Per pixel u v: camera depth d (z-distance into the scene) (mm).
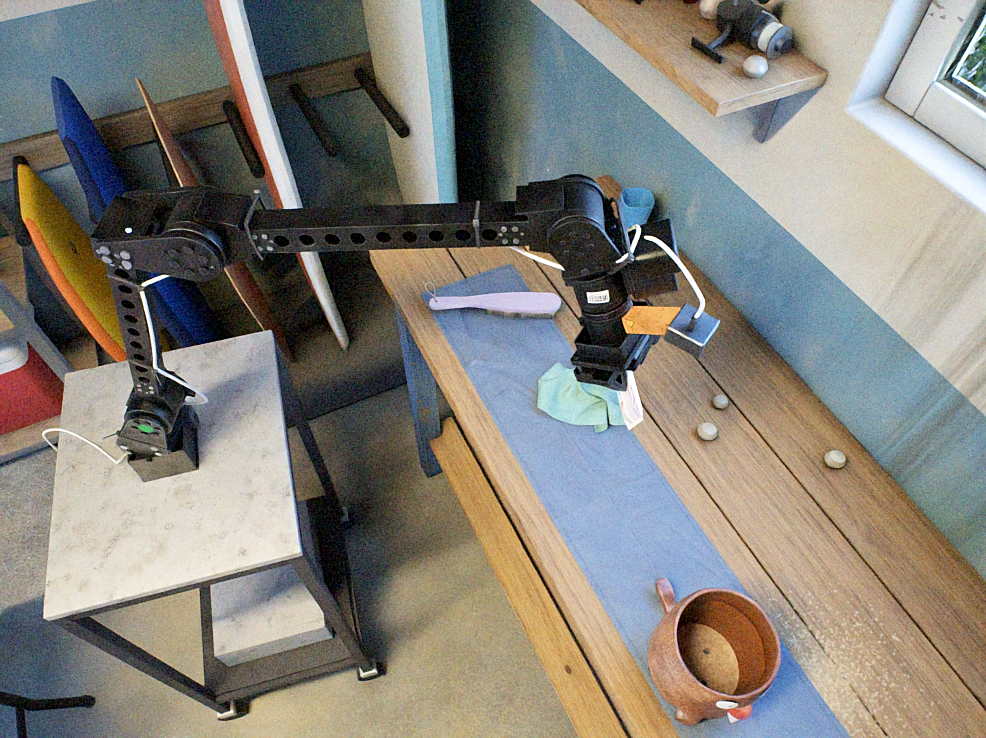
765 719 871
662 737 859
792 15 947
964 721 870
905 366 992
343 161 2244
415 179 1971
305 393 2250
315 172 2226
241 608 1517
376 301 2500
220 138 1986
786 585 980
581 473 1084
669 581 981
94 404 1160
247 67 1368
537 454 1104
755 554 1010
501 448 1112
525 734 1659
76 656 1746
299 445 2140
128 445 1003
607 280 702
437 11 1386
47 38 1589
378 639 1791
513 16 1691
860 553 1012
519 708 1695
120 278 734
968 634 938
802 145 1019
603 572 989
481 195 2371
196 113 1869
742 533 1028
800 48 956
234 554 1005
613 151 1504
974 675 905
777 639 796
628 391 804
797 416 1157
